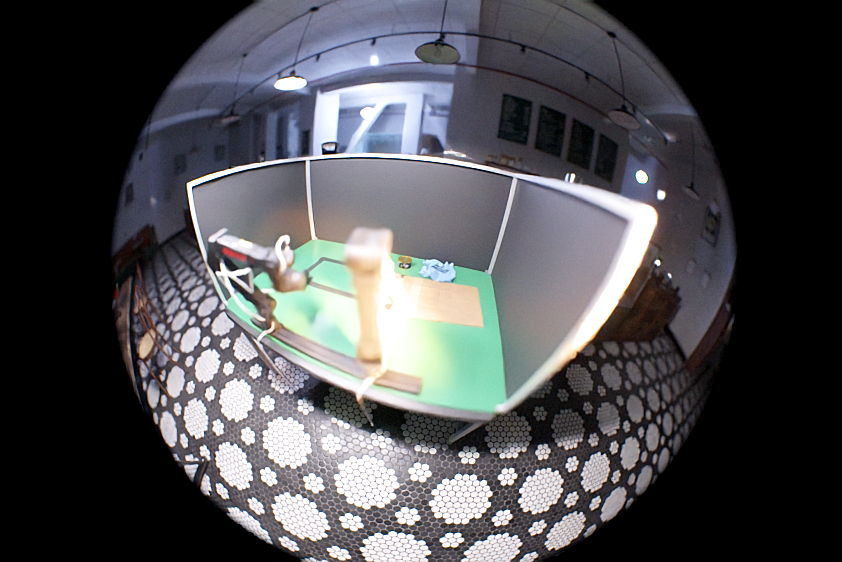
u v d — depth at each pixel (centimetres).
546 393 111.9
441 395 51.5
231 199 57.9
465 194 99.8
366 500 45.5
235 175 55.5
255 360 103.1
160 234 168.0
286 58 129.8
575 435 74.0
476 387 54.4
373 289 40.1
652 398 64.4
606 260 24.3
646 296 115.4
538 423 90.8
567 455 61.8
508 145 286.2
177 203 221.2
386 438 83.7
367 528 27.5
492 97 244.1
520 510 35.1
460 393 52.4
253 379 89.4
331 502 38.2
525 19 57.2
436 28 118.5
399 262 111.4
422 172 98.3
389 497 49.9
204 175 308.1
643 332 136.6
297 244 118.8
